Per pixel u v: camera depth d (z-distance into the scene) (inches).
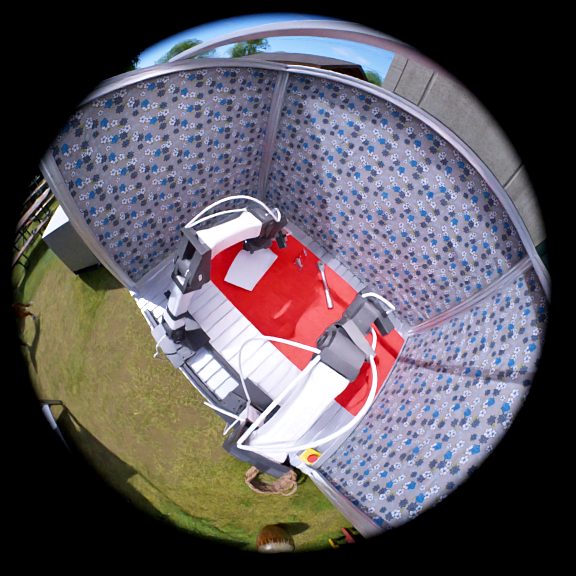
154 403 40.34
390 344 32.99
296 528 19.29
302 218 39.29
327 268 38.28
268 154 31.27
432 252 22.36
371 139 18.35
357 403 26.78
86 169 8.49
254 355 28.35
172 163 19.58
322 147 24.60
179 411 41.60
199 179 26.07
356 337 11.52
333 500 9.56
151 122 11.59
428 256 23.33
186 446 35.76
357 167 23.28
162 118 12.30
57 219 25.16
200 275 16.76
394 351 32.42
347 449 20.48
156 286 29.88
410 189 19.47
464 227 15.58
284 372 27.86
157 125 12.67
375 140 18.06
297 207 38.11
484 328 13.39
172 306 19.12
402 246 26.32
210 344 26.63
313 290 35.35
